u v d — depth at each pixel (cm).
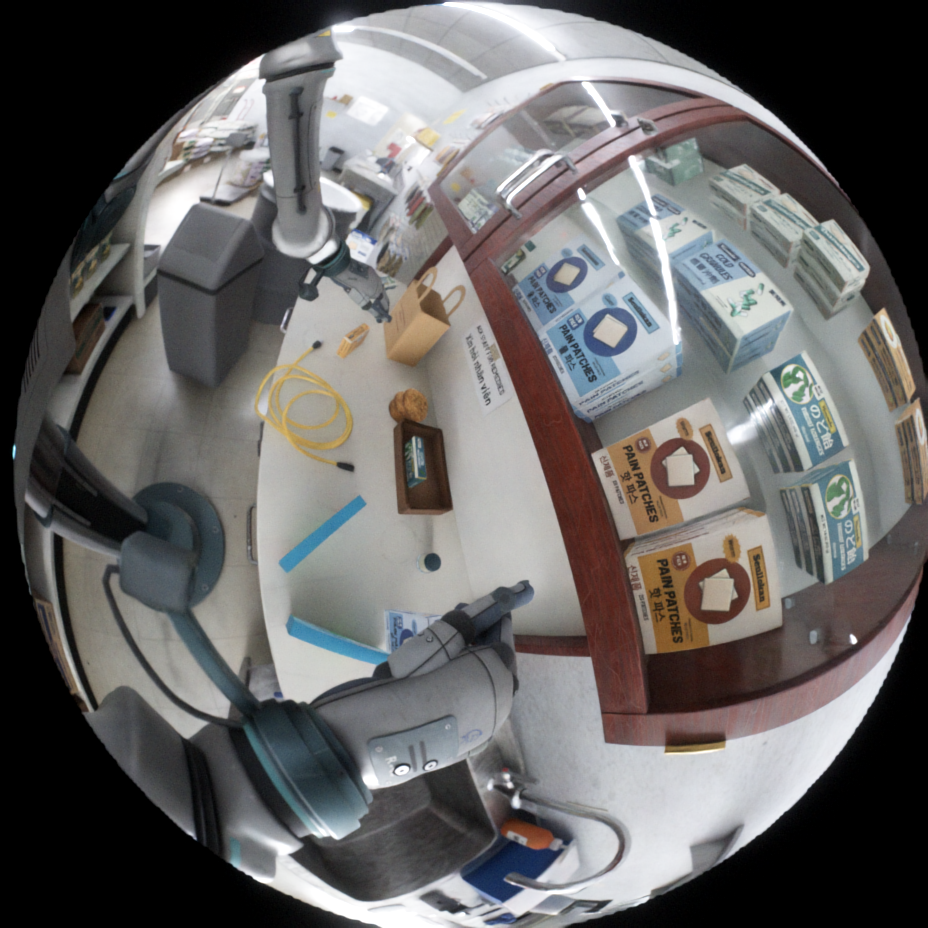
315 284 24.9
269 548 28.4
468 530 53.5
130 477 45.2
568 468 18.4
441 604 45.1
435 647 10.0
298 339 42.7
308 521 34.1
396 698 7.4
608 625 14.8
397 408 52.1
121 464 41.9
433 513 51.0
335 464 40.2
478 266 27.8
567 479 18.4
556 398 19.5
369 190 145.0
